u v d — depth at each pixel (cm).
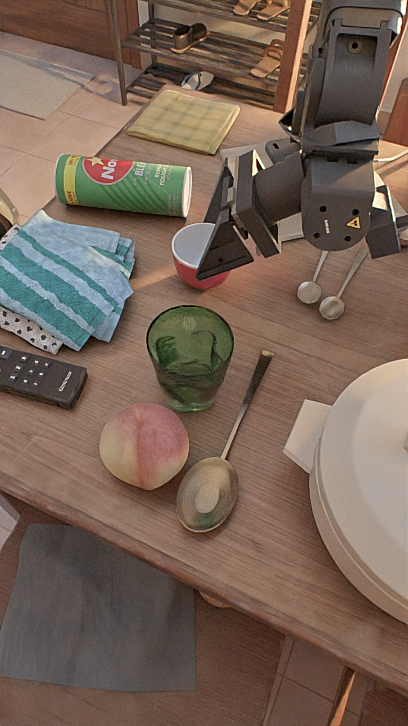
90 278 59.3
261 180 54.0
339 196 44.8
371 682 68.2
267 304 65.0
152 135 83.7
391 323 63.6
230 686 67.6
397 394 44.1
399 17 43.2
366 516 38.6
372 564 37.7
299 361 60.2
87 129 215.6
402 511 38.4
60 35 248.6
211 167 80.5
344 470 40.8
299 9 100.2
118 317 59.8
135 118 87.9
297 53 106.0
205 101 90.1
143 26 215.4
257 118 88.3
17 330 60.2
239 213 52.4
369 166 47.1
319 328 63.0
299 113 65.4
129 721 65.3
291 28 103.0
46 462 52.7
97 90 232.7
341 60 44.0
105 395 57.3
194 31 203.8
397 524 37.9
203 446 54.0
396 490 39.3
